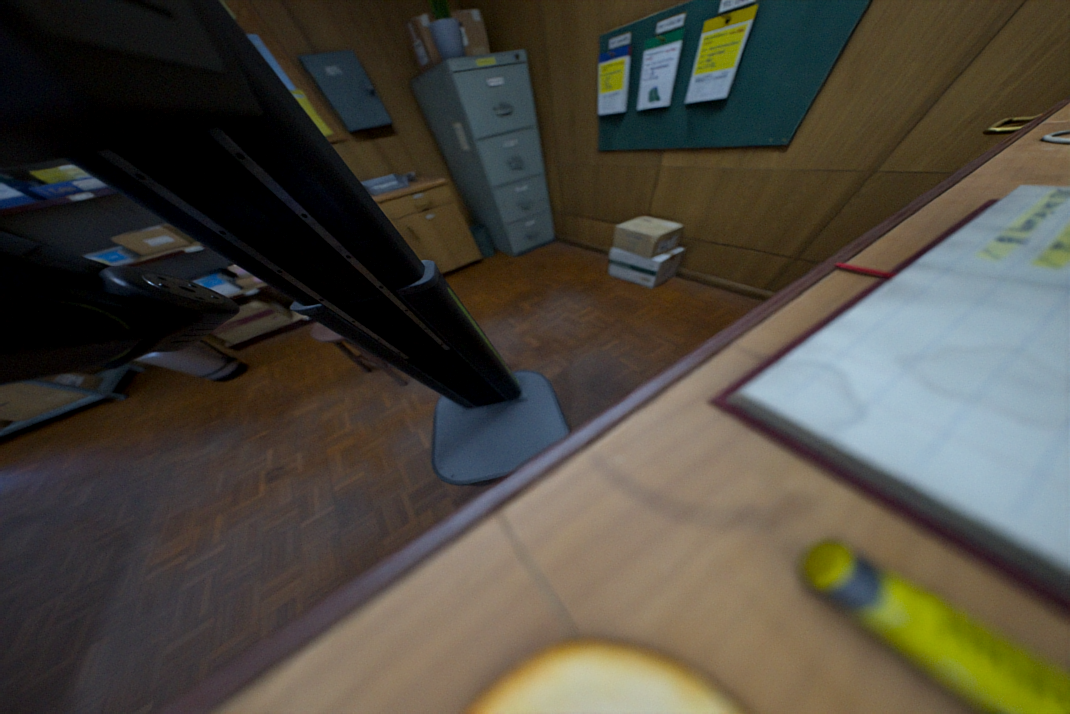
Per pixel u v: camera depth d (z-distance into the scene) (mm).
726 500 90
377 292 370
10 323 152
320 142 244
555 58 1274
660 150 1216
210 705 74
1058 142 267
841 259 181
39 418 1423
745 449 101
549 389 878
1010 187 218
